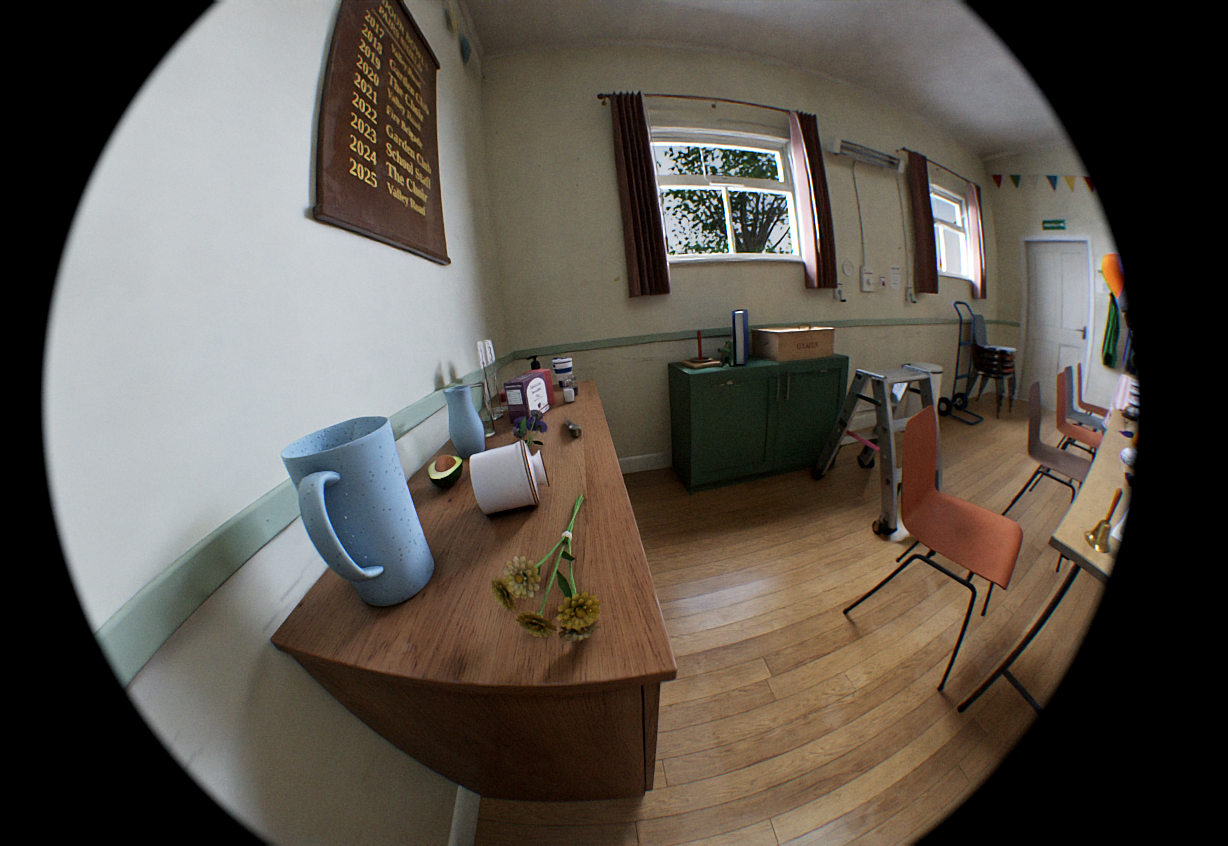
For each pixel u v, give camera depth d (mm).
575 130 1597
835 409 1721
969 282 1907
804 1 740
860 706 489
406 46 524
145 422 128
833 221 1786
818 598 937
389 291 651
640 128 1512
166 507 139
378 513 275
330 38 266
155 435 139
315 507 203
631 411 2112
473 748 284
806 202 1643
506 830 344
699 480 1785
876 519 1230
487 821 364
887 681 516
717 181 1718
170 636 87
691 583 1183
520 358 1966
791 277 1901
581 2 1009
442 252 933
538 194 1708
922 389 1162
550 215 1749
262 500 267
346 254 488
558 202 1729
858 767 320
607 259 1840
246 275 266
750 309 1956
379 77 455
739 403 1675
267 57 161
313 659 207
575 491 523
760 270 1885
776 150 1681
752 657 795
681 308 1940
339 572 220
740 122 1586
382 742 302
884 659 591
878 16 590
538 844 312
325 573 331
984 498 990
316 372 414
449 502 522
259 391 296
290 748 149
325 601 281
